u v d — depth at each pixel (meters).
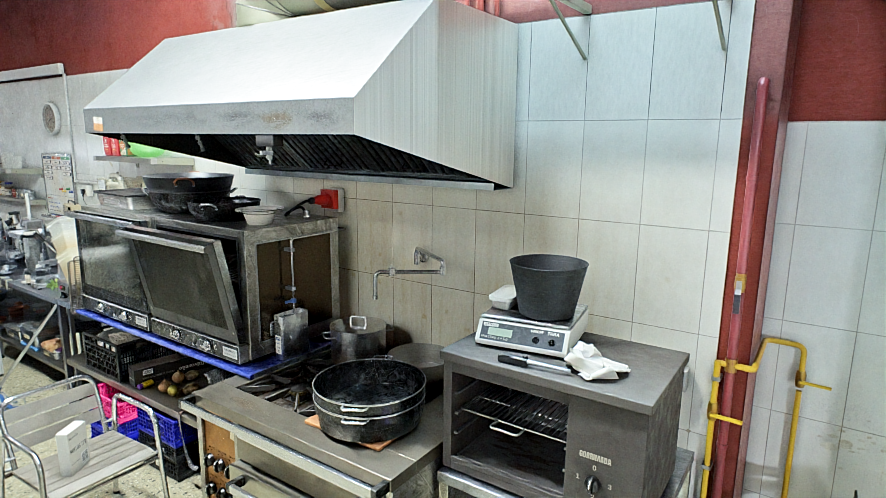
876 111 2.072
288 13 2.432
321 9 2.350
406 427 2.037
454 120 2.062
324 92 1.715
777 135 1.934
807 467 2.369
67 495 2.390
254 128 1.892
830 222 2.196
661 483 1.830
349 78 1.716
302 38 2.094
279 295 2.714
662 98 2.100
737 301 1.984
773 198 2.102
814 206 2.218
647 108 2.135
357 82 1.677
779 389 2.385
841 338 2.232
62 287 3.703
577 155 2.316
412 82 1.836
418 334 2.942
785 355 2.353
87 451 2.604
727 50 1.958
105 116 2.435
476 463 1.966
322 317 2.969
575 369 1.744
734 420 2.041
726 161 2.011
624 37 2.143
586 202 2.324
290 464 2.083
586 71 2.244
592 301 2.374
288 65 1.969
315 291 2.906
